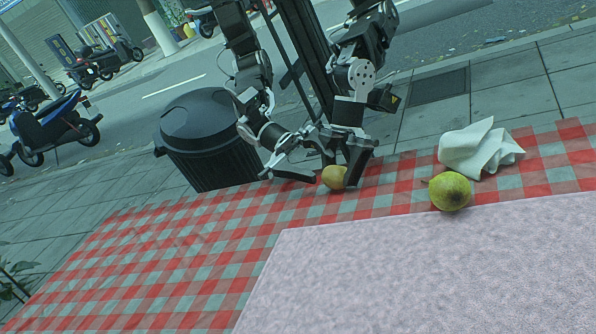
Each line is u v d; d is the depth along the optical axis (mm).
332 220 695
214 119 2019
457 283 486
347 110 717
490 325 428
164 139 2061
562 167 574
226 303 636
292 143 830
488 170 617
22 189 5272
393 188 697
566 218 497
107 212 3341
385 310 497
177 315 662
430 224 584
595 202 498
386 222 627
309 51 968
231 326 590
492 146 619
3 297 1909
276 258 668
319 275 594
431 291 492
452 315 455
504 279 464
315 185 813
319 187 800
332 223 689
